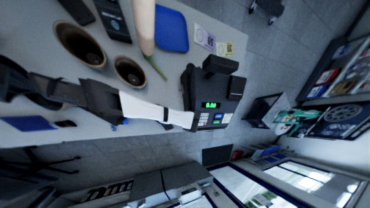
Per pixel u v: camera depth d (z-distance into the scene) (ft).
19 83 0.654
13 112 1.155
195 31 1.363
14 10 0.836
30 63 1.012
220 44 1.571
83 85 0.519
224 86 1.525
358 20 5.224
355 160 6.857
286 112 4.935
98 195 4.456
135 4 0.684
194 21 1.305
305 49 5.153
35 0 0.846
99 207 4.443
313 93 6.985
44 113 1.259
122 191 4.594
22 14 0.858
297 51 5.025
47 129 1.339
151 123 1.893
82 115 1.418
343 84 5.840
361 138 6.360
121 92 0.587
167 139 5.055
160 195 4.234
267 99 6.318
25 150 2.923
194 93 1.453
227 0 2.924
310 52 5.411
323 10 4.284
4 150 2.929
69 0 0.889
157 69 1.419
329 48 5.638
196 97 1.452
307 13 4.087
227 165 8.913
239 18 3.289
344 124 6.740
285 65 5.255
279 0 3.128
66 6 0.900
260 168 7.974
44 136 1.390
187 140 5.657
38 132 1.341
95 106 0.579
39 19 0.900
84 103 0.638
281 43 4.418
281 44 4.447
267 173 7.248
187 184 4.634
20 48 0.945
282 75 5.598
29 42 0.945
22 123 1.213
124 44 1.184
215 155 7.823
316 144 8.297
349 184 5.983
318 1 3.977
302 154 9.379
